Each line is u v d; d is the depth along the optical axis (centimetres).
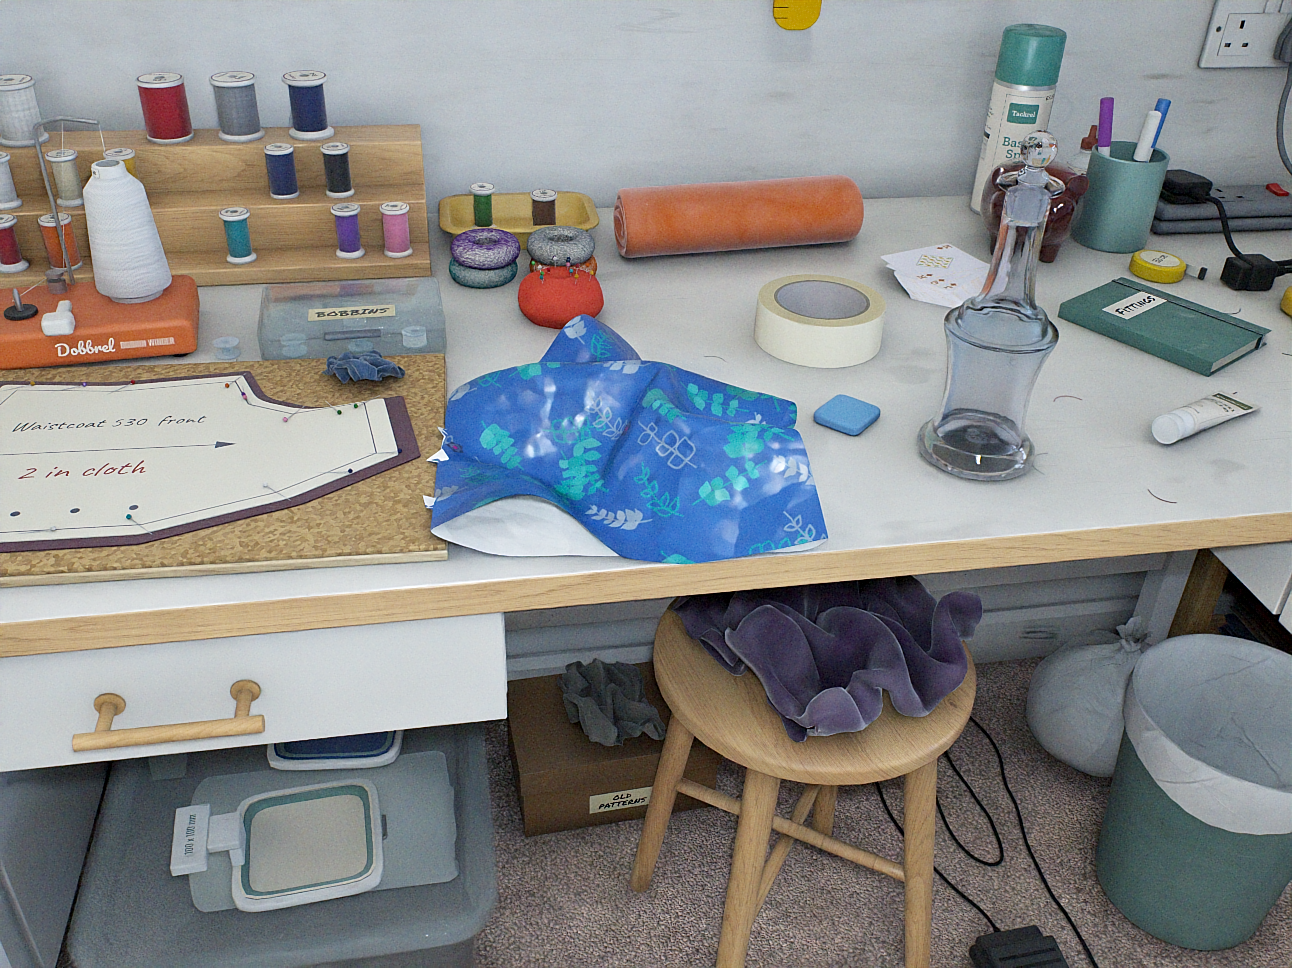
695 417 78.6
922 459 86.2
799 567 76.5
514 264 110.5
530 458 83.3
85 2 110.6
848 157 132.9
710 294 110.1
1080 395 95.4
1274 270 113.5
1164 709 143.6
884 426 90.1
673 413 78.9
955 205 133.0
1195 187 124.4
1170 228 126.1
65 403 86.4
